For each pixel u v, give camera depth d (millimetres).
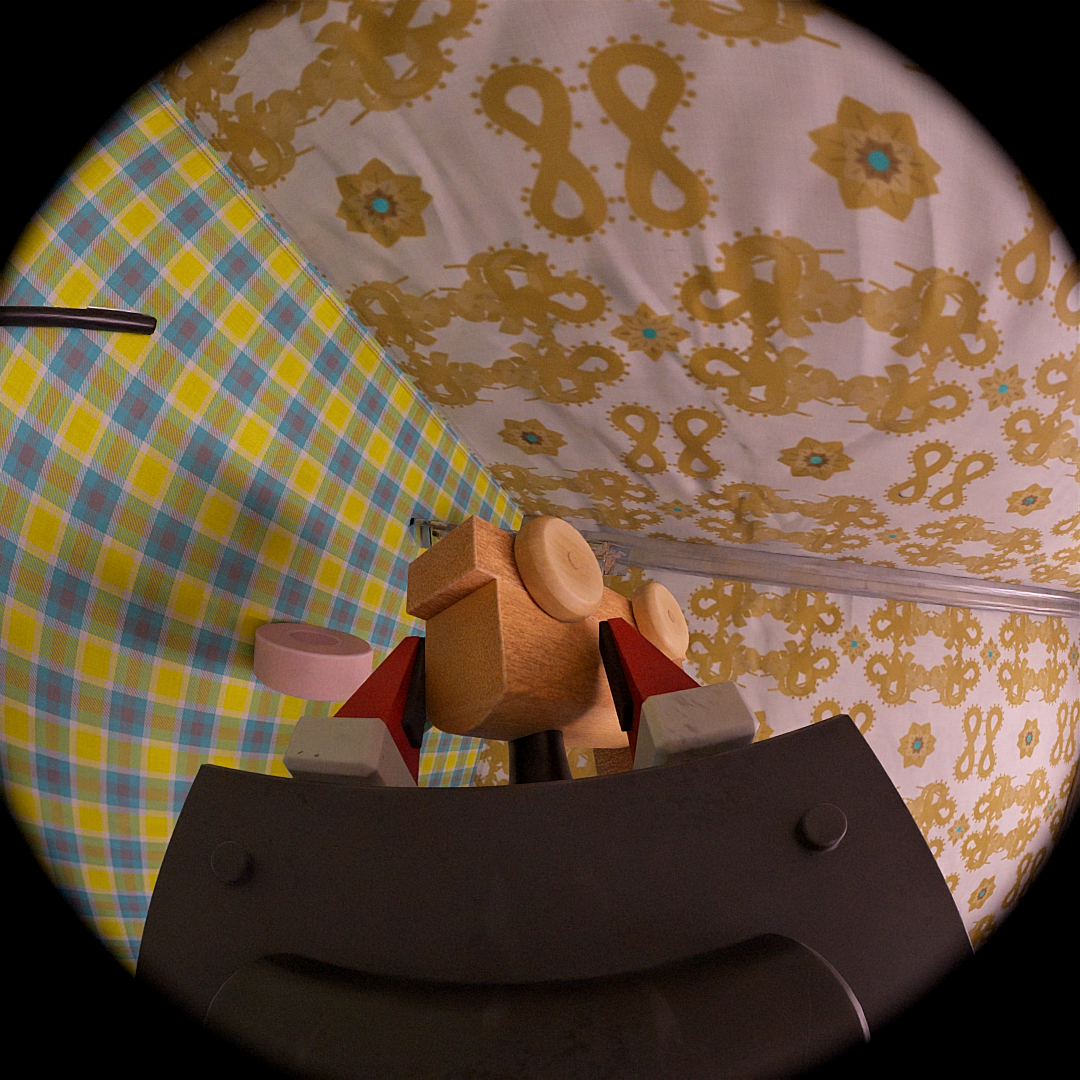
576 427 327
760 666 428
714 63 70
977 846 210
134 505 138
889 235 105
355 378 264
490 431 364
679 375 242
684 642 126
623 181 135
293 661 183
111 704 121
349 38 67
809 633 421
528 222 166
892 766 322
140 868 105
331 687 192
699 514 409
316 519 252
